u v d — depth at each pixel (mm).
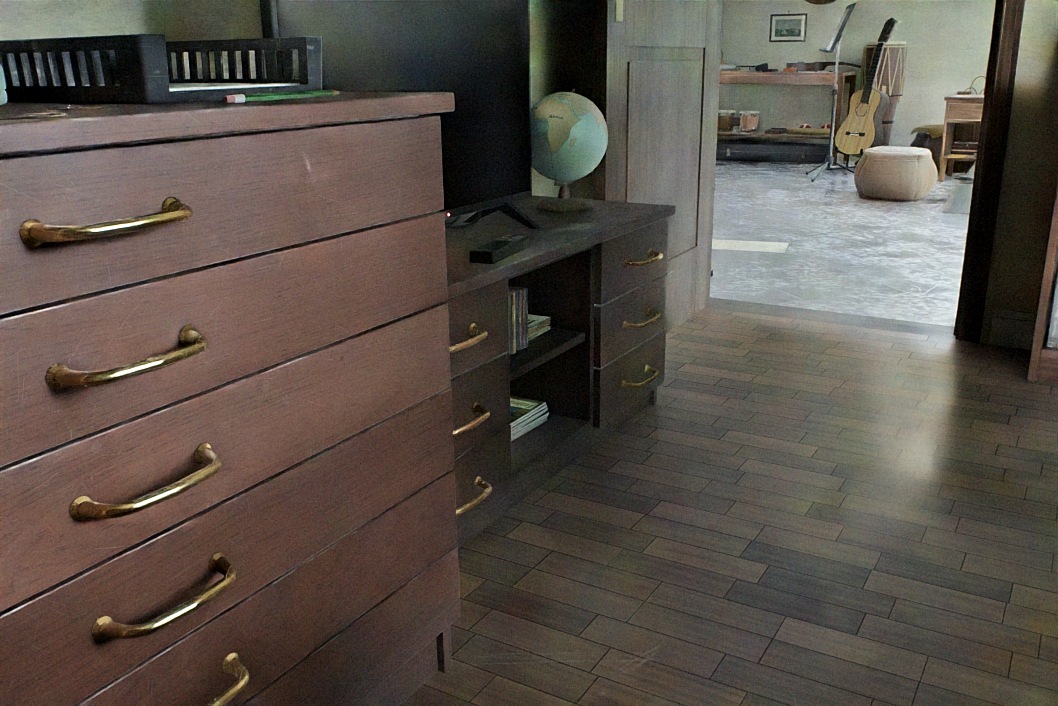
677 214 2902
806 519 1786
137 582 838
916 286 3548
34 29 1293
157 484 842
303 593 1033
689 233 3023
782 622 1463
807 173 6809
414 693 1311
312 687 1070
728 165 7472
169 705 891
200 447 874
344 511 1073
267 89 1037
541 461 1899
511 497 1839
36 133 686
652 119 2623
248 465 934
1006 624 1448
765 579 1584
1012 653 1378
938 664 1356
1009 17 2579
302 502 1010
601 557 1661
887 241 4399
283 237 930
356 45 1516
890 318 3126
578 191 2722
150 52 902
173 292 826
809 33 7627
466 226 1975
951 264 3909
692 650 1398
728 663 1366
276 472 970
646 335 2217
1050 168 2637
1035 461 2023
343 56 1494
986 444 2114
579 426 2040
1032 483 1920
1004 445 2107
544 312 2049
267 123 874
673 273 2939
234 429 911
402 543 1180
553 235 1877
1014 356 2721
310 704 1071
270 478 968
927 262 3951
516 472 1819
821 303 3324
